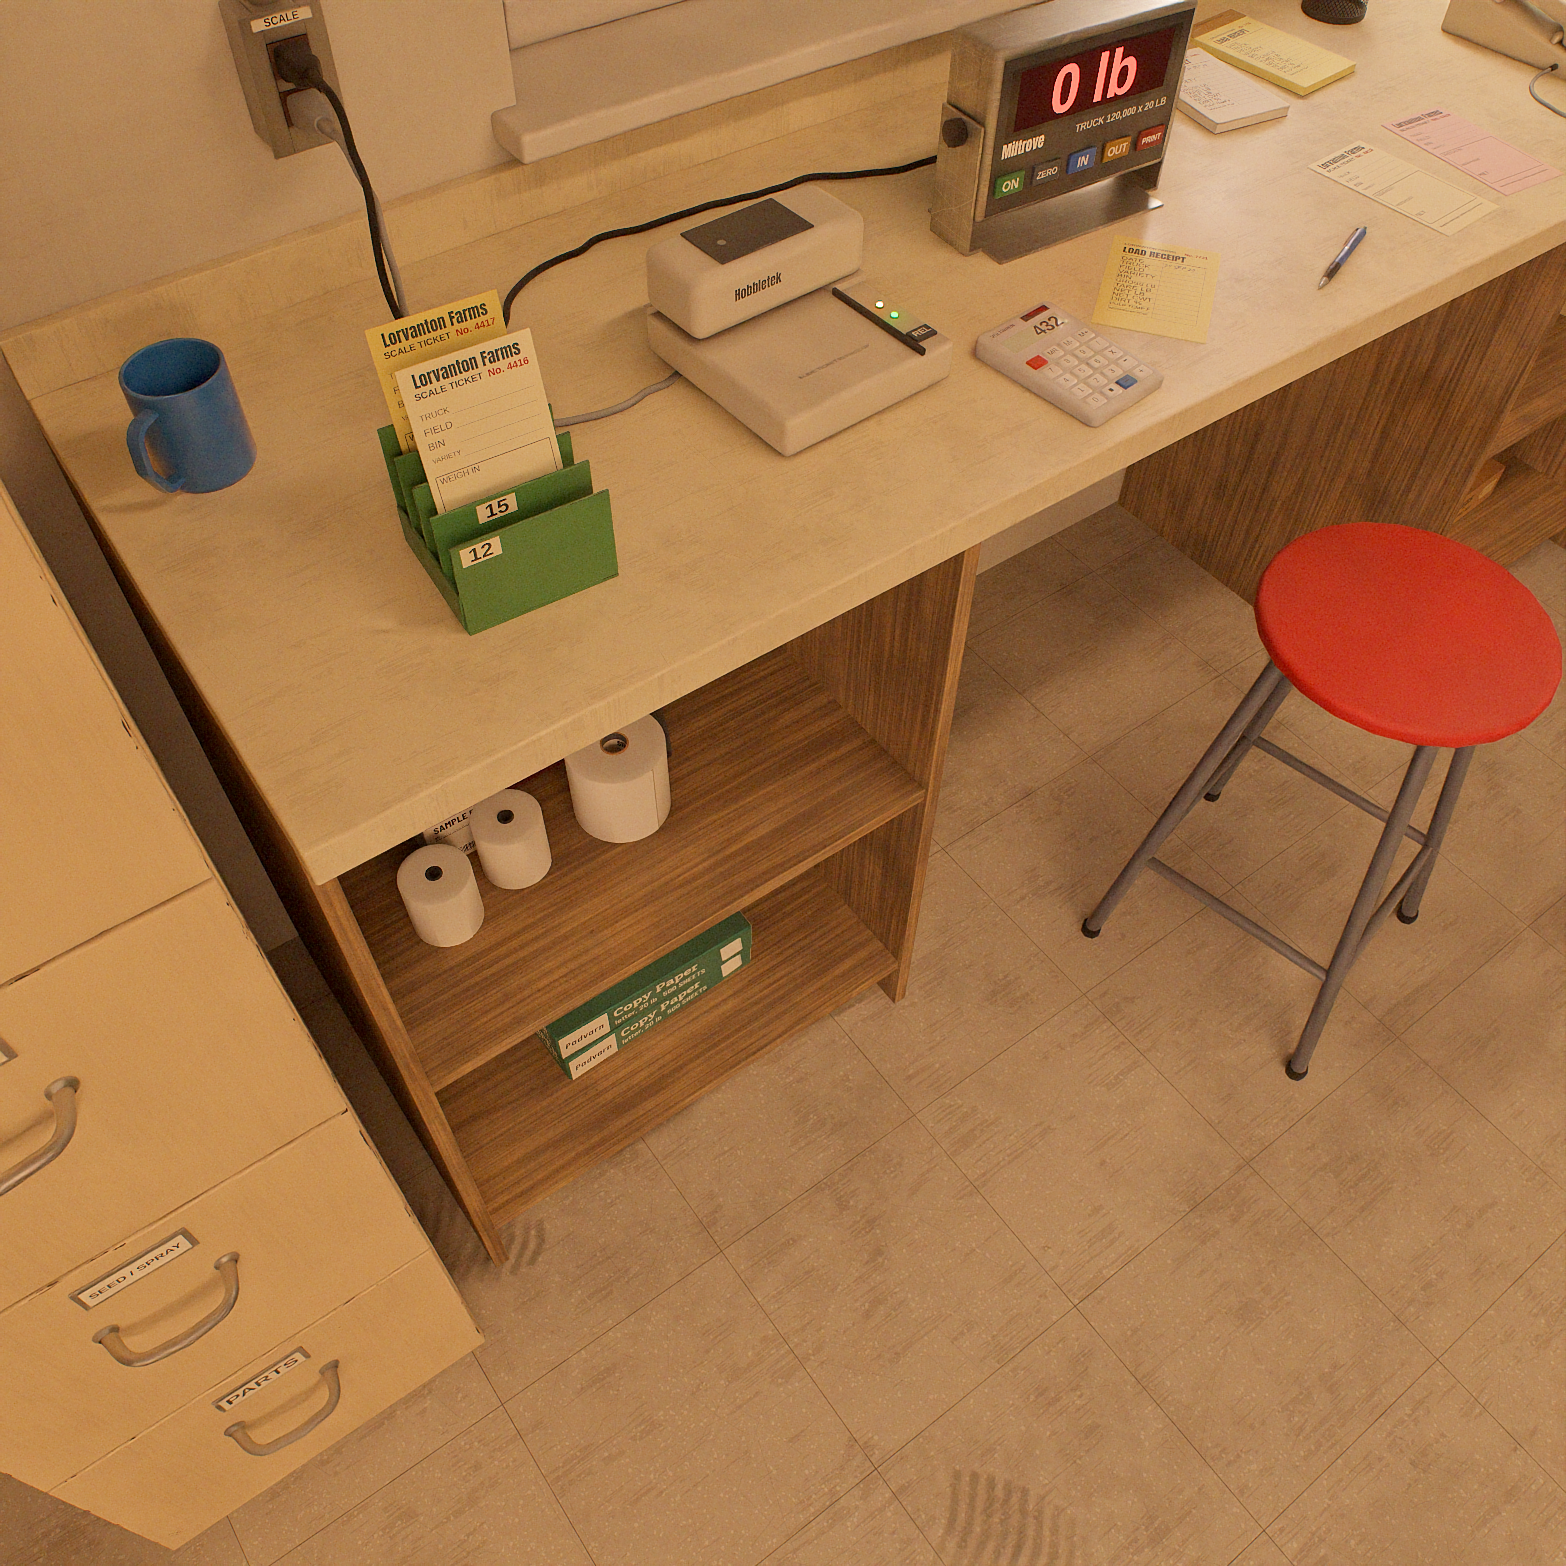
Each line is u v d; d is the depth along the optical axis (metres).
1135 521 2.470
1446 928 1.938
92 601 1.358
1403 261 1.339
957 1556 1.437
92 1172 0.886
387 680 0.970
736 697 1.554
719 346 1.149
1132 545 2.430
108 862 0.719
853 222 1.165
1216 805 2.070
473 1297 1.599
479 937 1.352
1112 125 1.306
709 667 1.010
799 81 1.436
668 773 1.418
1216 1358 1.567
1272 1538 1.450
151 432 1.044
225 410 1.055
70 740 0.653
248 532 1.065
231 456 1.080
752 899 1.400
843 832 1.438
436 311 0.948
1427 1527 1.457
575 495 0.999
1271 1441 1.512
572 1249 1.636
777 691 1.560
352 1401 1.409
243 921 0.846
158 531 1.065
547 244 1.330
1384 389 1.915
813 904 1.821
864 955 1.774
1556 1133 1.745
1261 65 1.582
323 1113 1.010
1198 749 2.138
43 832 0.679
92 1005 0.783
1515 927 1.941
